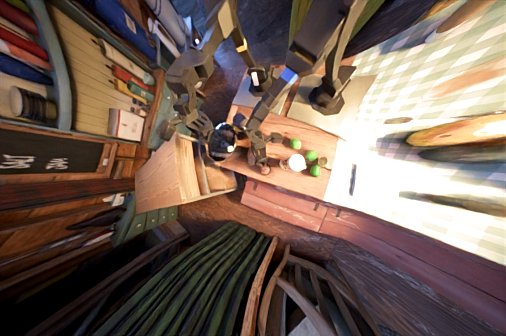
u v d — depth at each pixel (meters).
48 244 1.277
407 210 0.383
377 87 0.434
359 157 0.449
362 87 0.441
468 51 0.390
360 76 0.459
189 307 0.472
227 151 0.519
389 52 0.439
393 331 0.903
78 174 1.171
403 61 0.423
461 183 0.363
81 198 0.992
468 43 0.393
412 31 0.430
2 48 0.897
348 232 0.659
